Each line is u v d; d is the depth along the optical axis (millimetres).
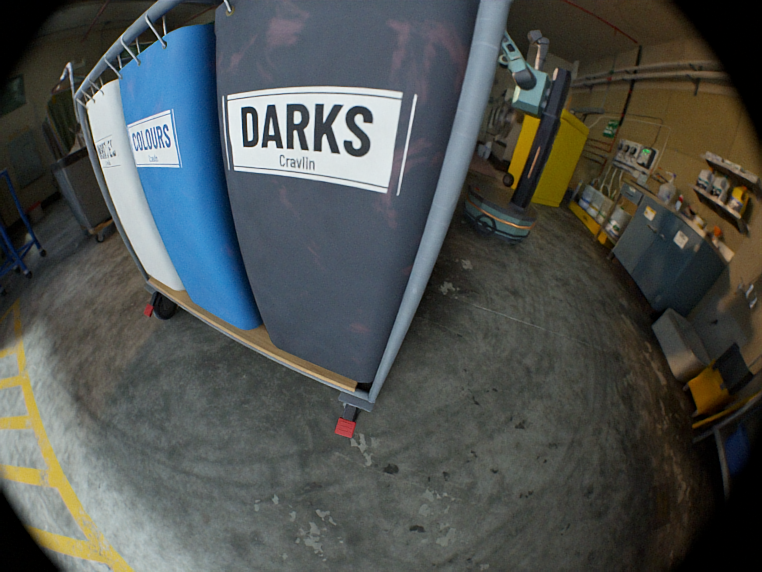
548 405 635
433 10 85
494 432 575
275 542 317
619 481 359
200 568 204
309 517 382
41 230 1068
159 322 701
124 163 292
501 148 3660
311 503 409
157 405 490
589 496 360
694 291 728
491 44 81
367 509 413
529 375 729
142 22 76
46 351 407
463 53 110
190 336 692
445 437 567
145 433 416
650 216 1109
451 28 93
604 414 579
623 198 1932
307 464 483
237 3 92
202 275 406
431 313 914
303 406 599
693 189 681
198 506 330
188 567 193
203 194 274
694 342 696
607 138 2164
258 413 560
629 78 1172
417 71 120
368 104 146
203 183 264
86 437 309
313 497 422
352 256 250
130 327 650
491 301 1006
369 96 142
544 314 982
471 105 113
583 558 201
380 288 271
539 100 847
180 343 663
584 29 1267
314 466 482
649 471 331
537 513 368
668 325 835
